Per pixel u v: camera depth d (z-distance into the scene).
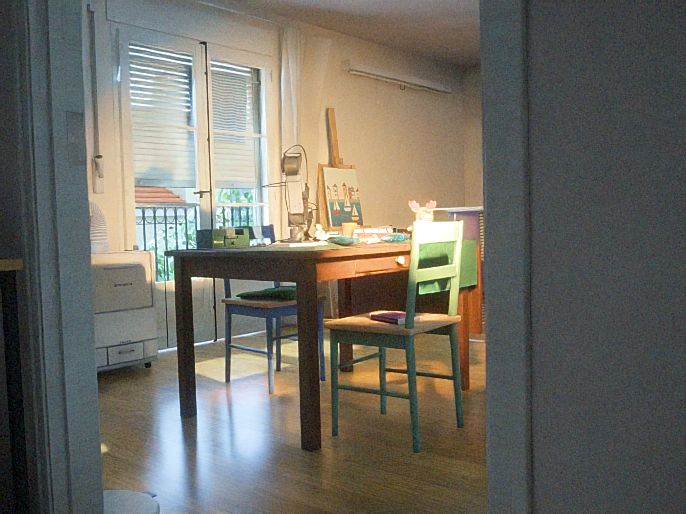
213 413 3.066
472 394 3.276
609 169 0.567
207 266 2.870
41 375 1.244
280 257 2.512
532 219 0.614
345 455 2.473
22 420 1.222
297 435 2.720
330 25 5.789
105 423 2.946
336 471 2.317
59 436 1.265
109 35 4.323
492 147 0.629
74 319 1.274
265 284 5.343
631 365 0.564
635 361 0.562
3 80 1.289
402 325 2.545
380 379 2.970
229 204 5.046
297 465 2.384
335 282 6.033
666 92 0.534
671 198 0.536
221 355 4.413
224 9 5.031
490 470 0.650
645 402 0.558
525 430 0.618
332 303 5.476
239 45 5.127
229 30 5.051
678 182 0.532
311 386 2.506
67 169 1.270
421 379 3.611
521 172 0.605
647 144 0.546
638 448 0.564
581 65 0.576
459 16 5.619
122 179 4.389
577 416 0.597
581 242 0.586
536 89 0.604
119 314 3.883
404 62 6.778
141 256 3.988
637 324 0.559
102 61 4.290
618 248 0.566
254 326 5.248
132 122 4.415
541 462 0.621
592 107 0.573
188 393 3.002
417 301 3.645
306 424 2.521
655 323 0.550
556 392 0.608
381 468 2.333
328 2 5.172
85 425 1.305
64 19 1.259
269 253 2.549
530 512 0.626
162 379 3.766
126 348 3.920
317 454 2.492
